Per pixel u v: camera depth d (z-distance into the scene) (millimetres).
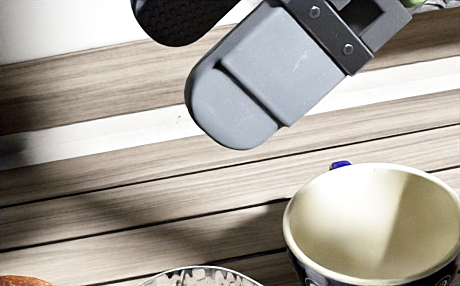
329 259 533
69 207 631
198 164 658
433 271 449
